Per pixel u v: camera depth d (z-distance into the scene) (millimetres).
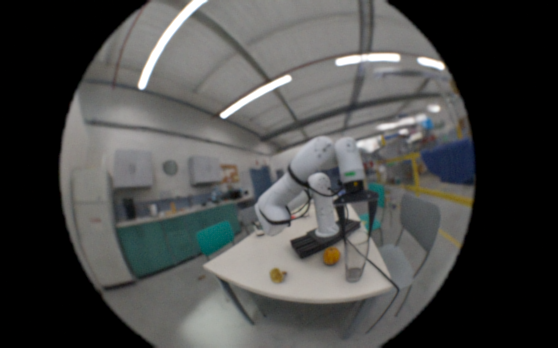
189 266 1230
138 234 800
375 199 225
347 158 277
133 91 1044
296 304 549
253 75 2979
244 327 331
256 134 6109
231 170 3837
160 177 1790
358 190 250
